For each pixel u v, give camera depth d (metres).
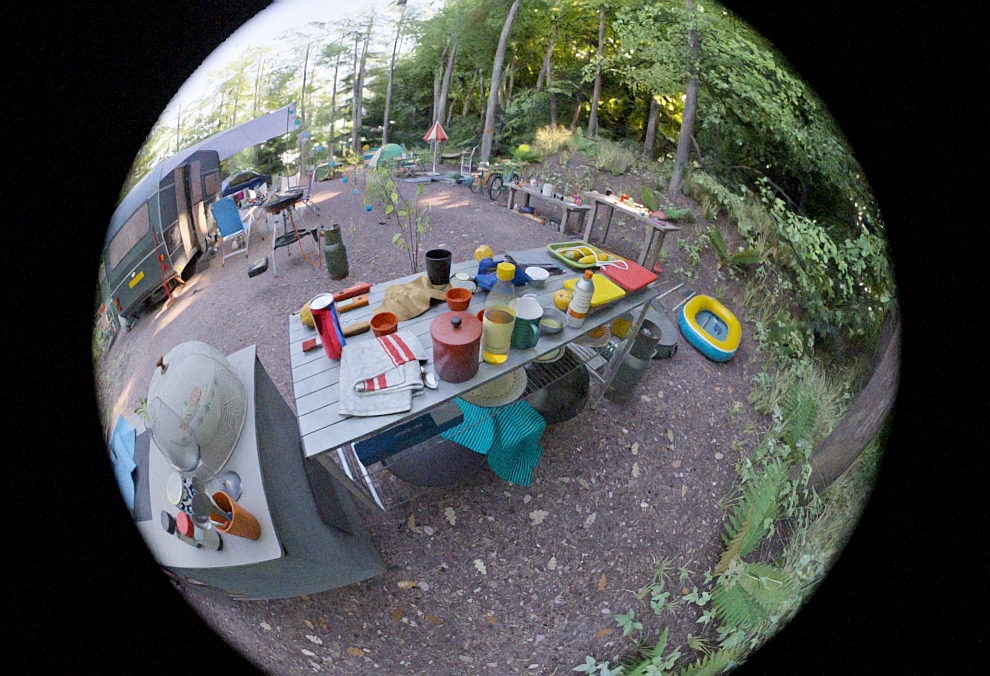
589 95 6.181
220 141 1.759
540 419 1.128
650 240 2.652
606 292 0.778
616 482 1.161
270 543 0.214
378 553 0.764
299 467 0.544
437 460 0.961
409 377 0.505
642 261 2.846
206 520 0.127
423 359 0.563
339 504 0.684
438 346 0.491
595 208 3.097
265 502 0.263
